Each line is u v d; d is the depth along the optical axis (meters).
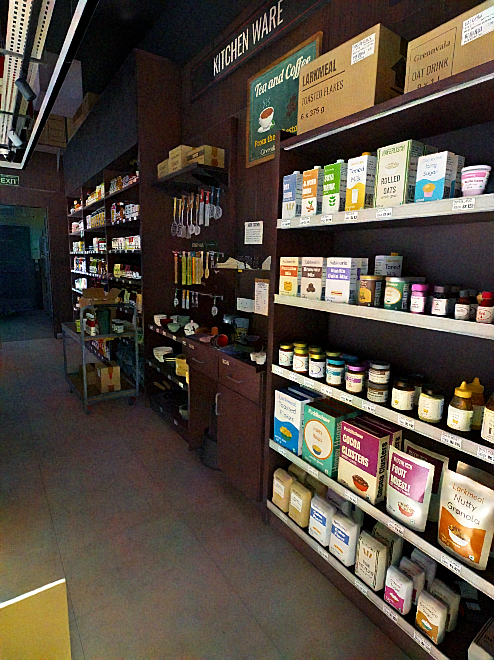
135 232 4.470
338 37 1.869
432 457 1.347
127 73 3.233
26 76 2.661
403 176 1.231
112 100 3.644
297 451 1.791
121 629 1.447
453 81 1.067
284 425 1.854
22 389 4.006
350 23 1.805
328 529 1.684
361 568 1.516
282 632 1.451
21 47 2.390
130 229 4.432
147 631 1.442
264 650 1.382
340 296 1.492
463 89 1.100
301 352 1.724
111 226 4.307
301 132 1.638
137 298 3.745
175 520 2.057
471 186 1.065
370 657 1.366
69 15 3.610
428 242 1.557
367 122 1.375
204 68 2.926
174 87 3.275
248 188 2.603
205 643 1.402
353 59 1.395
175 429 3.111
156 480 2.423
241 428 2.119
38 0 1.903
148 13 3.552
